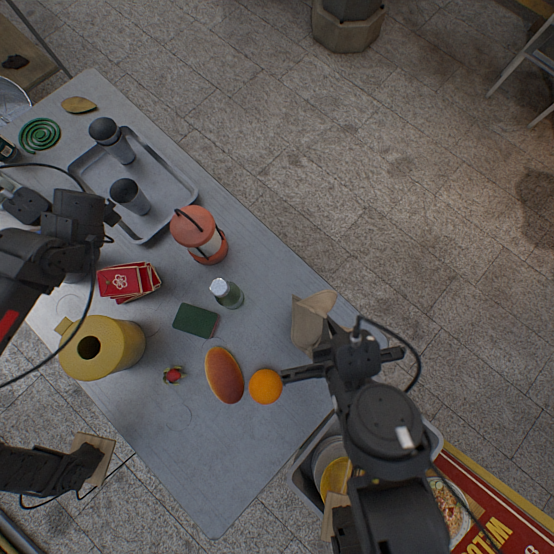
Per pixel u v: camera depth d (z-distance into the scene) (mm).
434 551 233
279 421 653
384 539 236
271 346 689
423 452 244
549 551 689
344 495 616
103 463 620
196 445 639
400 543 235
